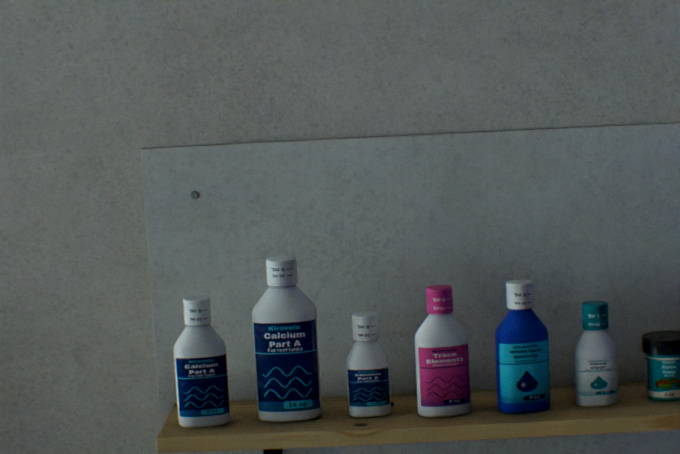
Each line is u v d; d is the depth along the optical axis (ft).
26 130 7.340
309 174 7.276
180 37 7.268
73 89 7.311
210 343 6.948
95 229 7.388
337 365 7.381
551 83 7.246
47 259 7.412
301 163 7.271
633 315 7.313
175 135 7.324
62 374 7.477
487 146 7.237
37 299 7.437
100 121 7.326
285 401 6.980
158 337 7.389
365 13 7.231
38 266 7.417
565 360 7.348
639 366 7.342
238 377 7.401
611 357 6.954
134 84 7.300
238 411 7.221
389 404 7.029
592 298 7.309
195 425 6.977
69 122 7.330
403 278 7.322
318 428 6.883
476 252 7.298
